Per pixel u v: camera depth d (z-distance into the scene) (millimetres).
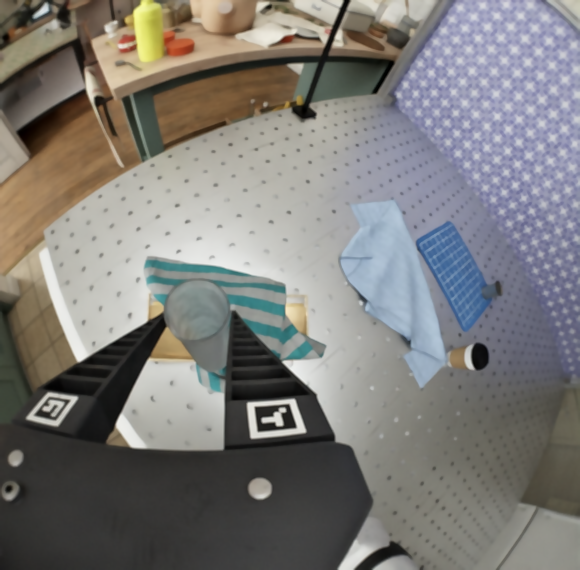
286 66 1868
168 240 454
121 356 105
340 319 511
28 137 975
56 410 56
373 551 302
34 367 785
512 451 567
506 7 235
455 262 654
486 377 593
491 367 608
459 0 319
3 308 723
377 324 532
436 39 495
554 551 338
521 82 398
